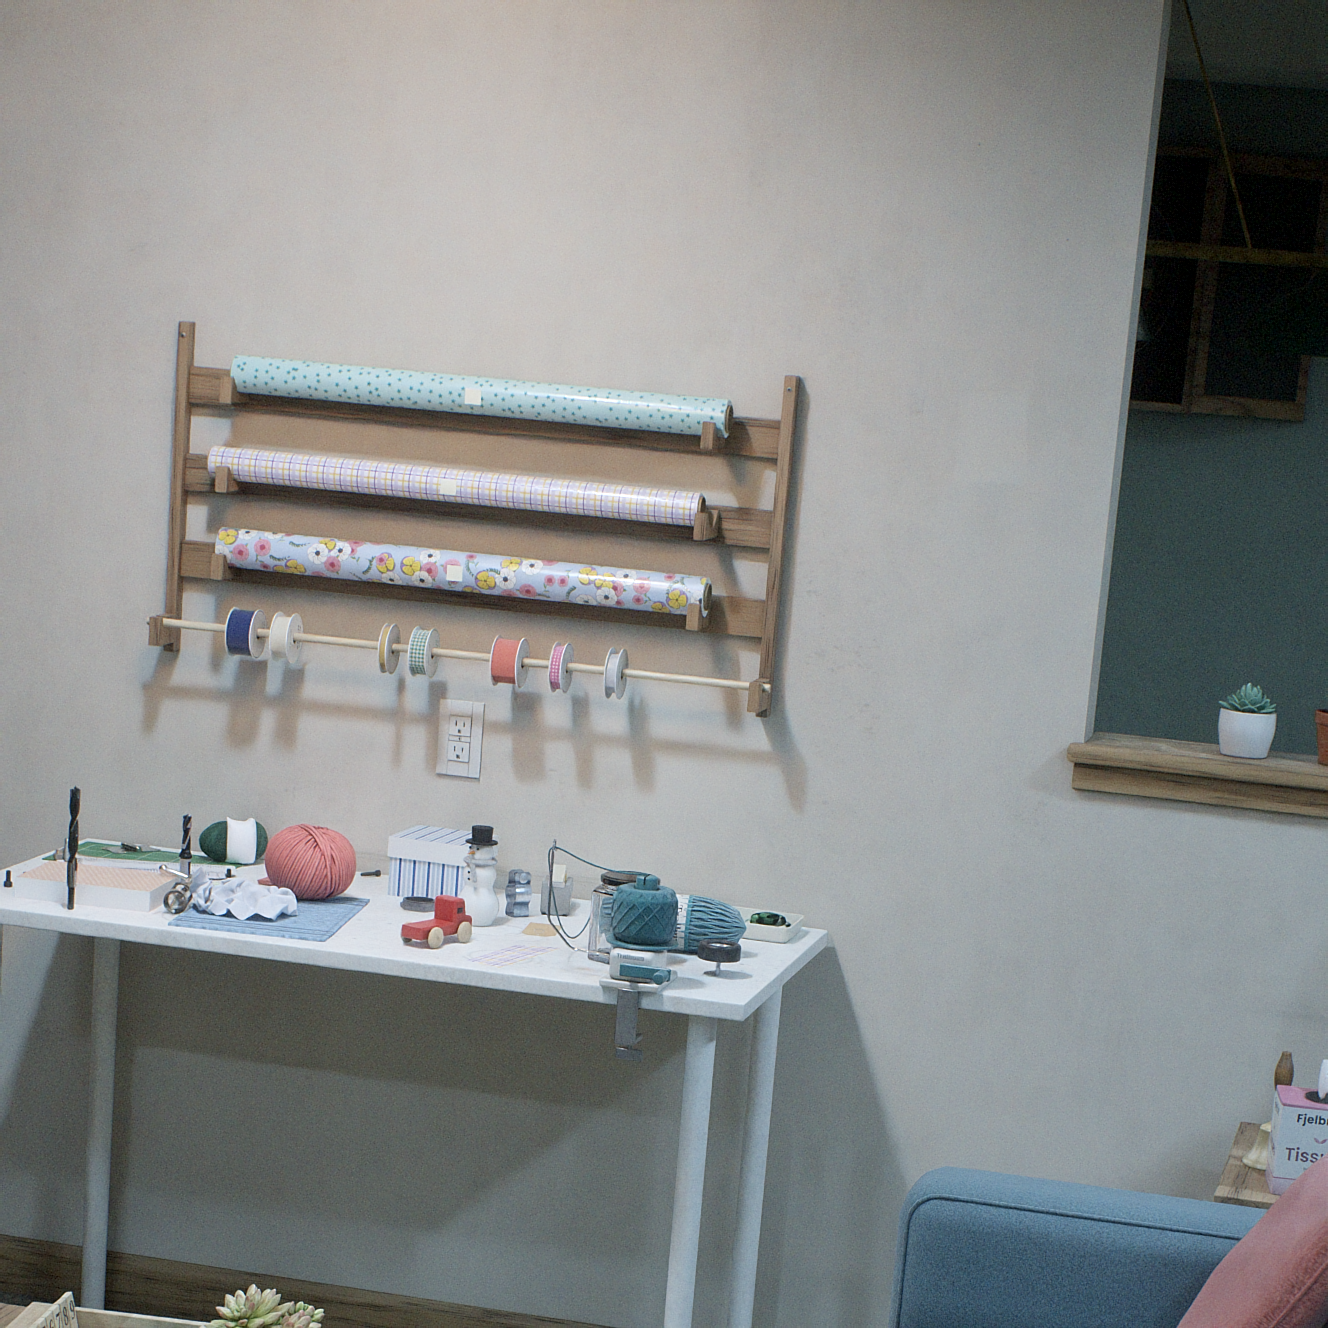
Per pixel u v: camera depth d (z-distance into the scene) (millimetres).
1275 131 8587
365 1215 5654
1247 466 8777
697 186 5170
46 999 5706
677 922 5056
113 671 5555
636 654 5346
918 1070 5382
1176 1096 5294
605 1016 5483
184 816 5220
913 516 5200
